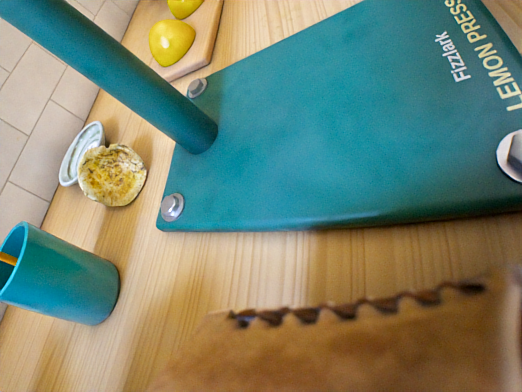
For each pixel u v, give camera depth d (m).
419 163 0.086
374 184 0.098
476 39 0.082
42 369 0.215
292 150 0.141
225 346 0.056
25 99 0.444
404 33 0.113
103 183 0.266
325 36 0.158
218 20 0.301
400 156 0.094
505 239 0.058
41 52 0.485
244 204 0.149
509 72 0.068
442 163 0.079
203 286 0.152
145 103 0.177
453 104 0.083
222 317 0.069
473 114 0.075
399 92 0.105
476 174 0.067
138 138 0.315
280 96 0.167
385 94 0.111
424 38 0.103
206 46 0.279
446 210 0.072
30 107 0.446
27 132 0.431
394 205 0.088
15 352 0.264
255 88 0.190
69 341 0.212
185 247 0.180
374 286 0.086
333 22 0.157
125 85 0.170
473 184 0.067
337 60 0.143
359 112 0.119
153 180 0.251
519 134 0.057
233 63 0.227
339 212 0.105
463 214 0.068
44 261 0.178
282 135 0.152
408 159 0.091
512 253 0.054
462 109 0.079
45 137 0.446
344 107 0.127
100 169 0.272
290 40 0.183
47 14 0.147
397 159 0.094
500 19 0.082
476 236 0.066
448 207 0.072
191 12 0.347
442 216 0.074
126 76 0.167
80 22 0.155
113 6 0.621
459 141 0.076
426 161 0.084
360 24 0.139
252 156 0.162
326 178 0.118
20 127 0.427
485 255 0.061
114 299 0.197
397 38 0.116
